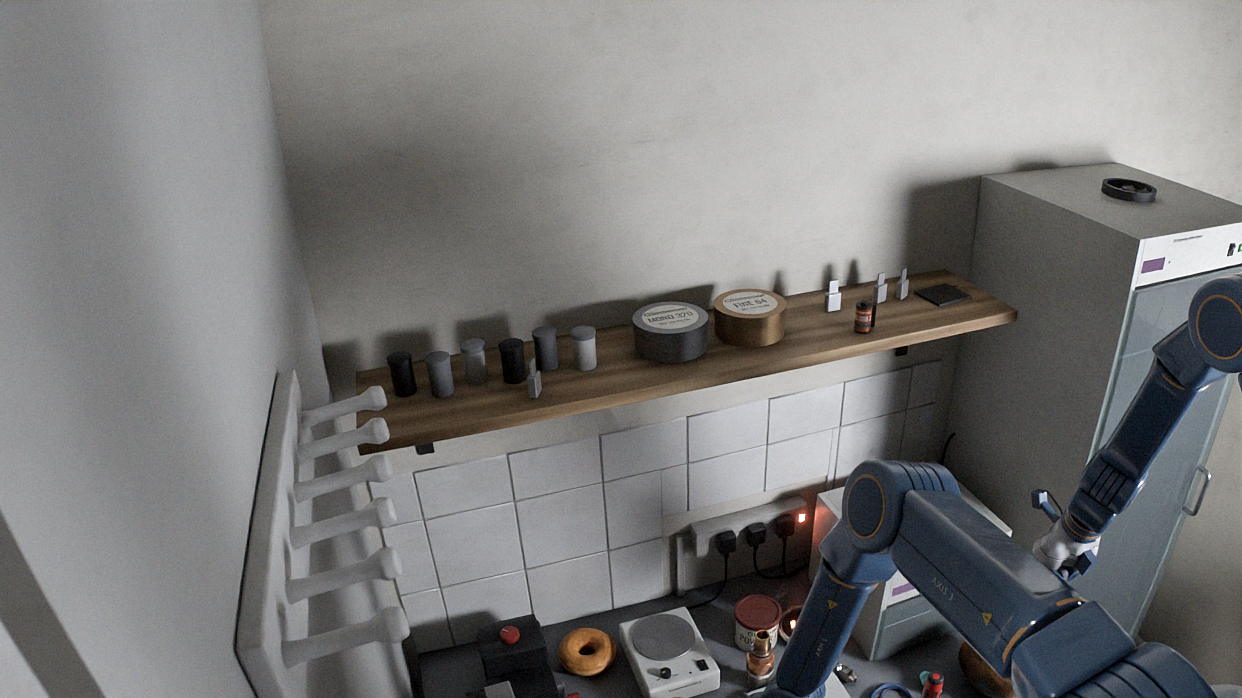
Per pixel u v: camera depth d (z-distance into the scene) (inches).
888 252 51.74
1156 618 81.24
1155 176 51.28
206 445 17.59
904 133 48.27
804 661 33.50
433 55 38.23
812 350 43.66
